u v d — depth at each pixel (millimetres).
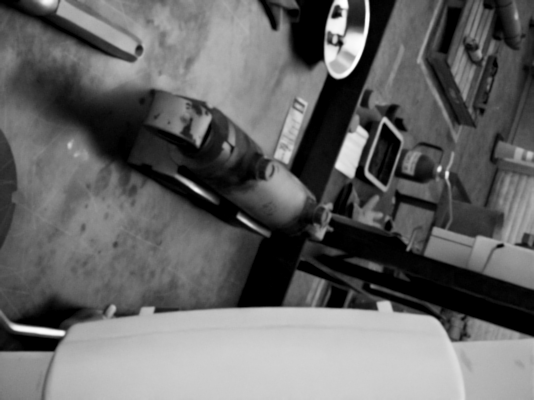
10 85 678
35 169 731
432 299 1648
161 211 933
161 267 961
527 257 1300
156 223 929
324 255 1770
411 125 4833
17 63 679
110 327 120
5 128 685
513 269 1301
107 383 110
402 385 111
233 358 111
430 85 4977
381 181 1971
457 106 5433
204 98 955
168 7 849
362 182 1886
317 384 110
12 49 670
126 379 110
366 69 1273
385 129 1899
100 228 838
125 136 839
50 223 767
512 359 233
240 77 1017
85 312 811
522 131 7723
